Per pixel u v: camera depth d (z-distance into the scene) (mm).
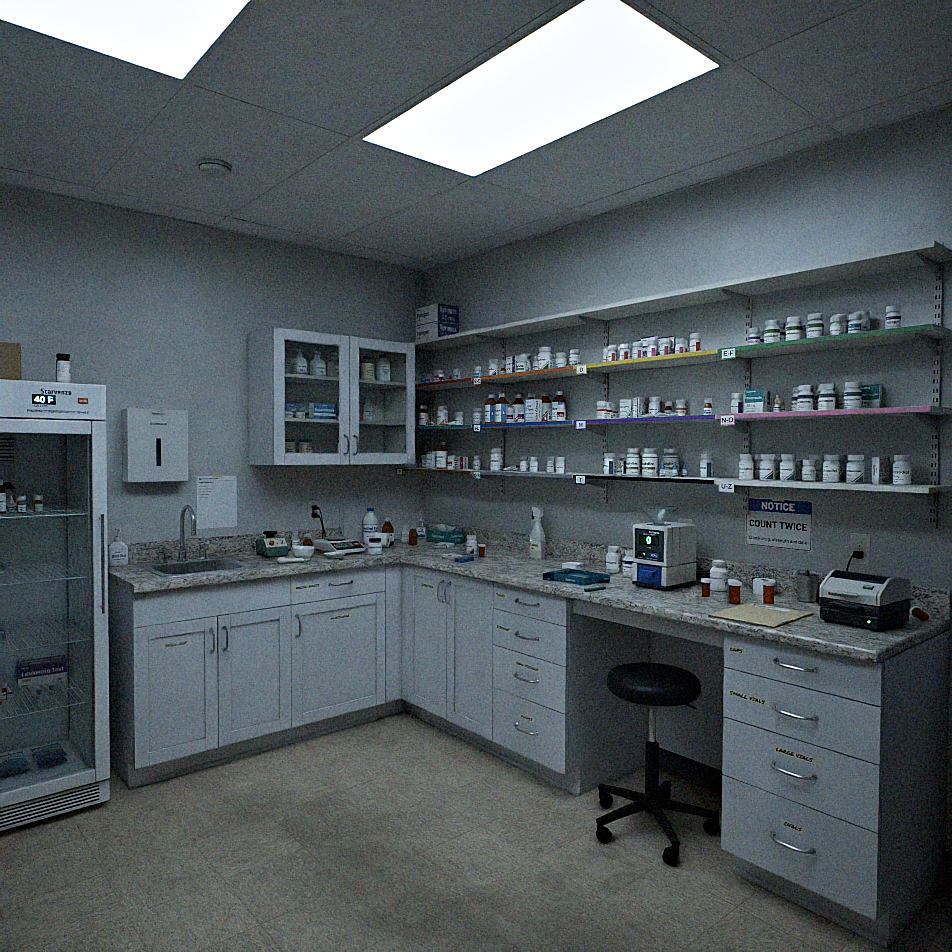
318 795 3059
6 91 2365
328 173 3051
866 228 2634
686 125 2588
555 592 2981
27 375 3267
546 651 3075
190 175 3080
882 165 2590
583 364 3356
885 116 2512
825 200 2745
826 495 2759
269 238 3981
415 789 3117
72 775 2848
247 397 3943
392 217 3623
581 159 2893
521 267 4019
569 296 3749
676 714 3259
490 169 2991
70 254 3368
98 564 2888
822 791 2189
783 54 2122
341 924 2227
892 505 2582
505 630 3271
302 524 4178
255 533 3993
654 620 2697
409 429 4253
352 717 3838
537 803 2998
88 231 3414
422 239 3998
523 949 2119
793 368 2850
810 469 2660
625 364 3199
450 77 2257
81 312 3404
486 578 3314
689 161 2908
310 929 2203
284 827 2798
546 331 3880
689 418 2926
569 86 2310
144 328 3588
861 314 2523
